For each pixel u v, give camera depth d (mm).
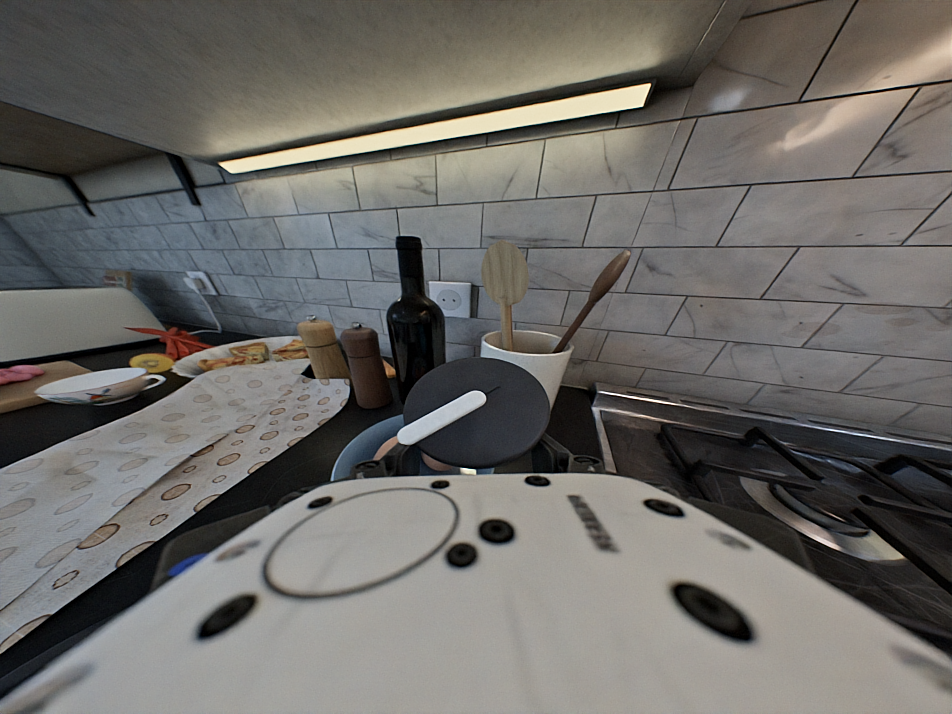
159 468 234
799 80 209
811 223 249
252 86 247
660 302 331
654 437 330
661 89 236
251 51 206
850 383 309
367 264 460
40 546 174
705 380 365
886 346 279
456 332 474
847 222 241
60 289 501
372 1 165
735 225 268
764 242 268
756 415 329
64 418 320
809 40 198
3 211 877
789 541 53
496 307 417
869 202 230
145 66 225
